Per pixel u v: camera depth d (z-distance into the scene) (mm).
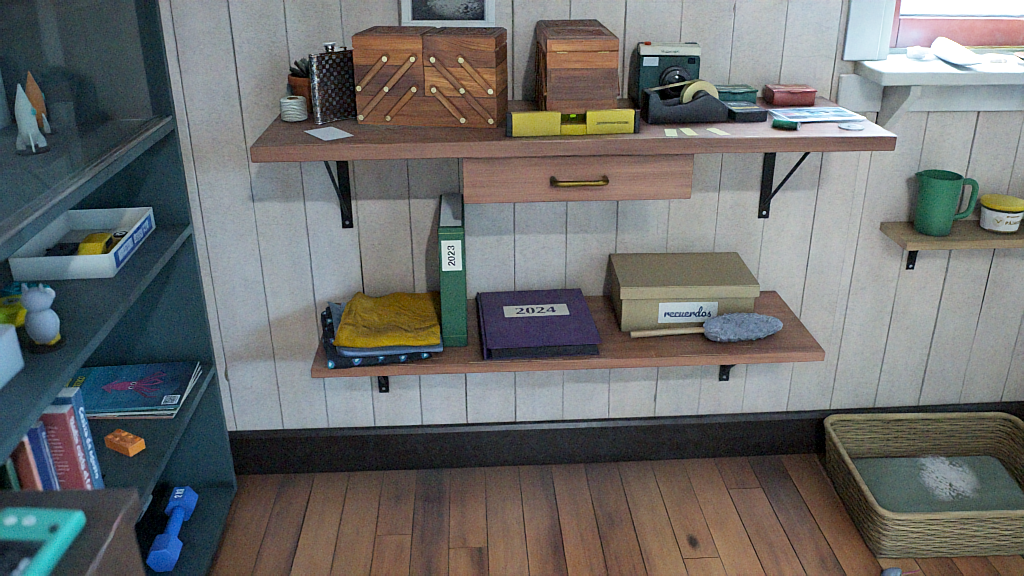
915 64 1702
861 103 1770
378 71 1503
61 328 1201
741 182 1843
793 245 1910
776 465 2075
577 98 1480
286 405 2000
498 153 1439
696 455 2100
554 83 1468
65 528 750
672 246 1893
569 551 1801
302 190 1796
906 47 1832
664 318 1751
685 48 1615
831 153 1827
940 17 1817
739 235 1892
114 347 1697
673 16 1695
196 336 1698
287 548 1811
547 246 1877
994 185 1879
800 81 1761
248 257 1847
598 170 1481
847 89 1756
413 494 1981
